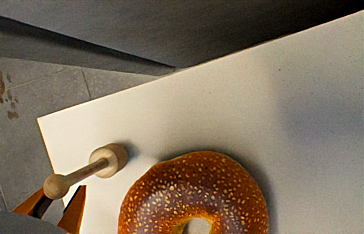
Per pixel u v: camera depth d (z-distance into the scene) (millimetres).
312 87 320
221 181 302
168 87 333
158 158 337
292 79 322
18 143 1272
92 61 597
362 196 321
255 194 307
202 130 332
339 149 321
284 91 323
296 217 327
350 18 315
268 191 328
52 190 232
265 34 968
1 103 1272
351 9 1047
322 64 319
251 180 311
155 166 318
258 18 692
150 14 430
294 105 323
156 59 791
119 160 320
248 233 304
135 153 339
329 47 318
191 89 331
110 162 315
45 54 464
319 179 323
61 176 235
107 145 327
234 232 305
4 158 1280
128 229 317
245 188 305
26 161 1272
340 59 317
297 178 325
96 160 316
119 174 341
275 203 328
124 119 338
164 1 398
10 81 1265
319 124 321
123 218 319
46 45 428
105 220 345
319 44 318
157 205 308
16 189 1280
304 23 1009
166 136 335
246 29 778
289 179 326
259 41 1088
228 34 766
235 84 327
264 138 326
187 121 333
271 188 328
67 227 216
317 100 321
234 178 305
